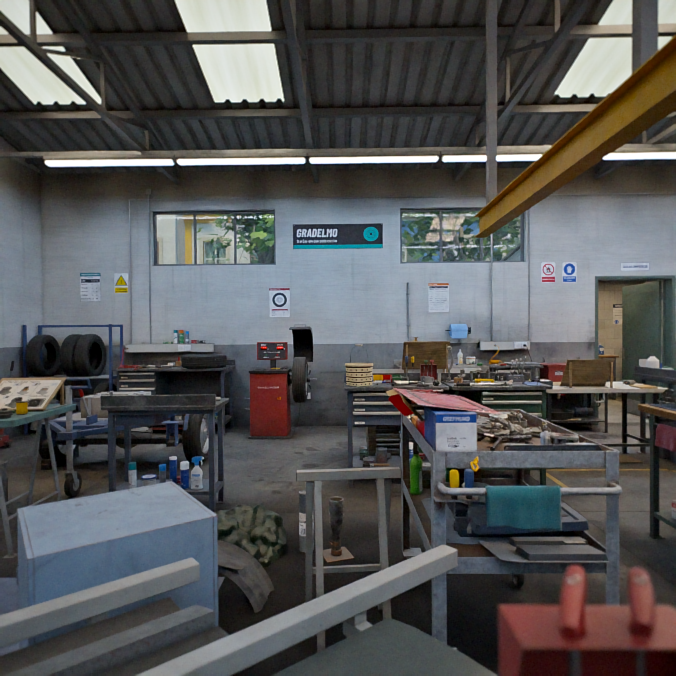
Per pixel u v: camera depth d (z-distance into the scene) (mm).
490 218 2977
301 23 4508
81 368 6705
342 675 1006
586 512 3718
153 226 7333
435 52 5075
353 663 1043
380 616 2370
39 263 7221
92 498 1720
